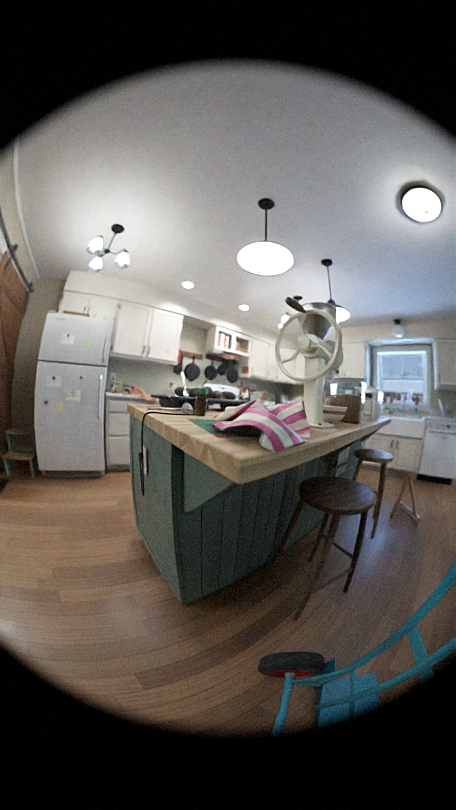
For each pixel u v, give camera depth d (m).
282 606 0.559
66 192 0.487
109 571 0.620
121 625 0.324
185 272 1.996
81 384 1.519
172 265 1.837
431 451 1.721
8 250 0.520
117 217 0.974
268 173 0.670
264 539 0.786
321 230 1.136
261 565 0.854
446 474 1.474
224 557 0.628
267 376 3.858
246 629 0.429
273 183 0.754
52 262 1.256
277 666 0.173
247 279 2.119
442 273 0.956
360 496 0.597
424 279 1.196
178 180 0.727
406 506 1.190
